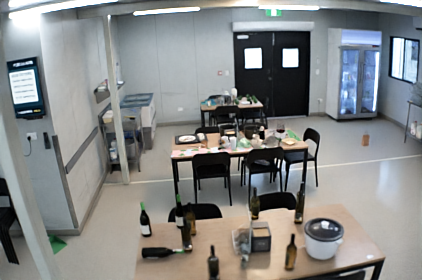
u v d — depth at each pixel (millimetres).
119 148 4725
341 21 7232
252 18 7072
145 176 5210
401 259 2924
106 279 2986
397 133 6531
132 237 3664
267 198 2945
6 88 1534
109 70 4322
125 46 7044
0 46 1453
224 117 6608
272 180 4867
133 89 7403
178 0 4082
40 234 1810
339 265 2035
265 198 2940
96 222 3969
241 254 2247
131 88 7390
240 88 7693
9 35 2825
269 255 2214
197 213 2854
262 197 2929
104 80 5559
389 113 7379
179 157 4026
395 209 3818
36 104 3017
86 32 4494
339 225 2135
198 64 7340
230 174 5136
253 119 7140
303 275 1997
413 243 3127
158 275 2071
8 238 3010
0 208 3167
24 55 2918
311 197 4316
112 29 6328
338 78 7030
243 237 2272
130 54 7118
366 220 3676
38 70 2911
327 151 5808
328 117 7857
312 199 4264
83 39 4347
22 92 2958
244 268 2104
